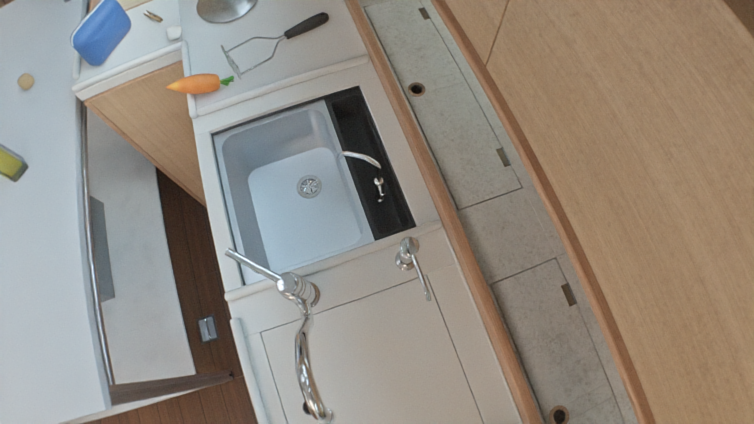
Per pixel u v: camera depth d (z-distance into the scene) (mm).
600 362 597
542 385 583
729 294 248
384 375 597
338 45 812
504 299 630
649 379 373
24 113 901
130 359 1215
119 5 777
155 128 1009
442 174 707
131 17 864
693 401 308
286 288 504
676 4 219
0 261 758
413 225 699
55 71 948
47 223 791
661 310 333
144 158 1475
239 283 645
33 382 670
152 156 1114
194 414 1368
